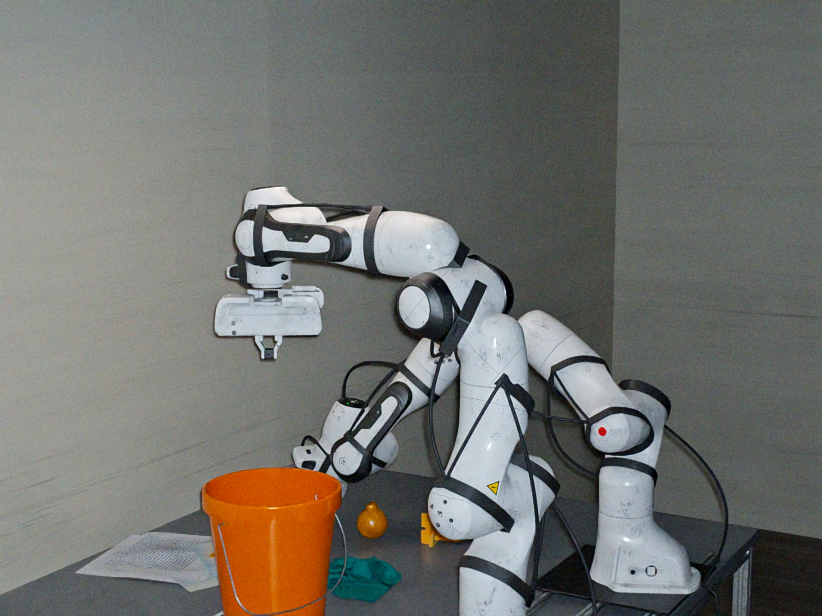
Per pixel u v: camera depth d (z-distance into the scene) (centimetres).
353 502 344.1
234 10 344.3
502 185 476.9
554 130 509.0
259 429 367.6
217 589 285.8
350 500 345.7
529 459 220.5
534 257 503.3
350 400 312.3
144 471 329.5
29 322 294.0
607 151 553.0
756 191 534.4
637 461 278.7
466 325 219.1
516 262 491.0
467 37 447.2
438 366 220.9
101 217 310.0
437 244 226.3
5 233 286.2
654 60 547.8
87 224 306.4
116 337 317.4
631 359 570.8
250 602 255.8
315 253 236.4
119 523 323.4
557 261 520.7
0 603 278.4
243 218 244.7
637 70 551.9
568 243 527.9
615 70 553.2
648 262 561.1
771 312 538.1
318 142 380.2
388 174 412.6
